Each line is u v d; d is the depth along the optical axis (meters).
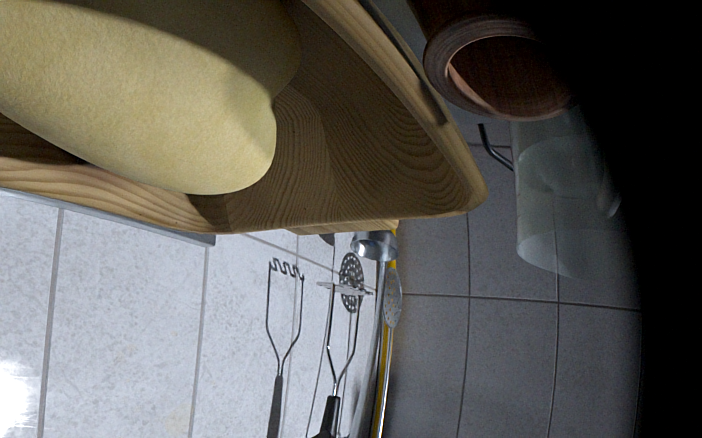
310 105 0.320
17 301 0.438
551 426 0.566
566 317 0.546
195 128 0.240
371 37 0.121
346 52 0.237
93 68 0.203
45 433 0.466
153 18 0.181
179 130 0.239
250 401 0.641
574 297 0.530
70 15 0.183
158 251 0.527
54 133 0.244
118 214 0.430
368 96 0.279
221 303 0.591
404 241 0.840
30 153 0.360
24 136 0.351
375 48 0.125
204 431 0.593
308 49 0.247
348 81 0.272
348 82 0.273
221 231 0.452
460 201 0.248
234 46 0.193
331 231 0.388
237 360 0.617
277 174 0.379
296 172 0.363
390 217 0.309
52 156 0.370
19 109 0.226
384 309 0.712
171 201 0.443
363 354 0.844
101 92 0.214
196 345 0.571
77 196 0.396
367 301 0.841
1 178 0.358
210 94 0.222
